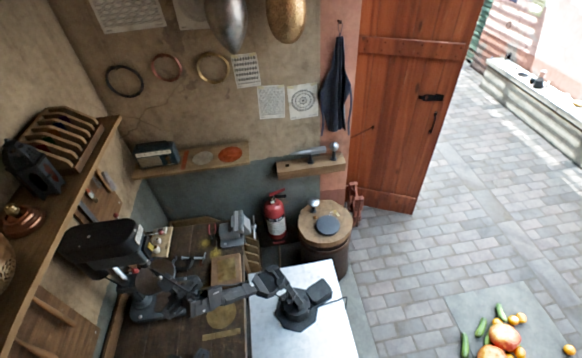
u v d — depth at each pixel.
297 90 1.646
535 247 2.491
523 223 2.674
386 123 2.207
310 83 1.630
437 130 2.120
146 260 1.132
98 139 1.103
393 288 2.300
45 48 1.146
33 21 1.097
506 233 2.607
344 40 1.500
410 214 2.774
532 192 2.933
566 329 2.014
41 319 0.929
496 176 3.120
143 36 1.339
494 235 2.598
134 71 1.418
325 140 1.918
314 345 1.329
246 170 1.983
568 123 3.213
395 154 2.369
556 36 3.466
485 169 3.201
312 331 1.373
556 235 2.568
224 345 1.281
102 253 1.026
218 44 1.416
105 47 1.343
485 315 2.116
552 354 1.909
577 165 3.182
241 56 1.471
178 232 1.732
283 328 1.388
